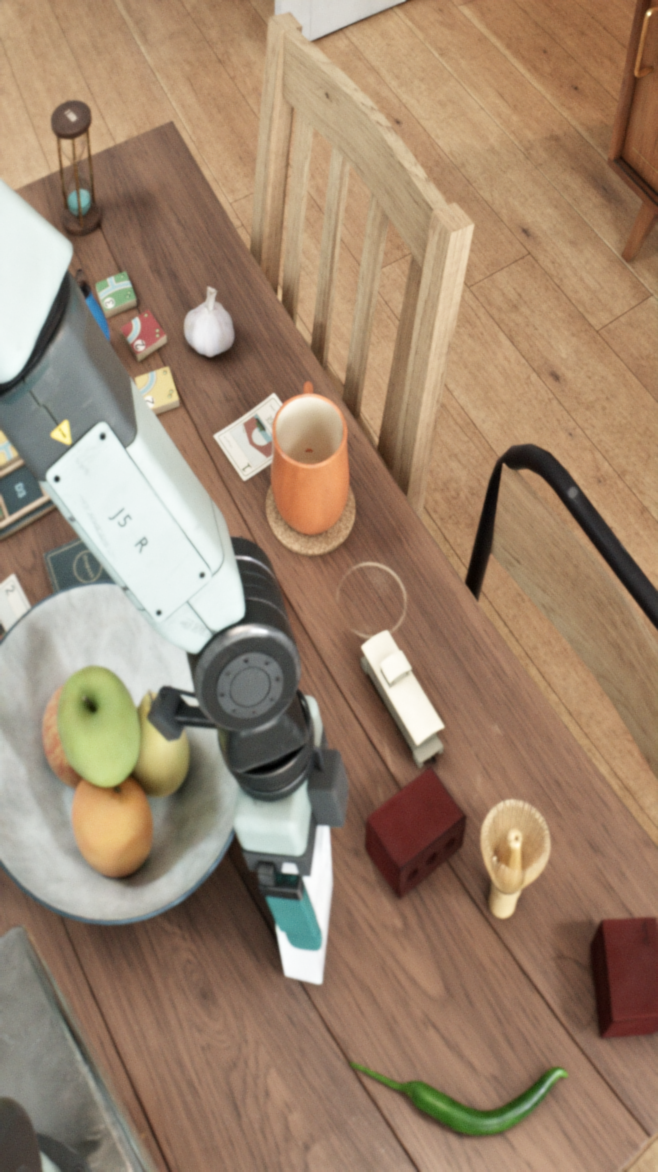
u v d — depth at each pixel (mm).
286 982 733
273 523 1028
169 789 777
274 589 596
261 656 559
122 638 846
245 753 586
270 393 1143
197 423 1089
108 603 842
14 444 444
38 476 457
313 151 2647
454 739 927
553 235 2638
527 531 1096
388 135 1190
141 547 500
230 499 1038
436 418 1240
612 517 2106
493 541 1150
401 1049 721
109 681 721
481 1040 742
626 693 1039
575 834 889
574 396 2301
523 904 834
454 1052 730
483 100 2951
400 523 1074
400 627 993
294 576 999
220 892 768
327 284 1353
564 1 3409
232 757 584
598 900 850
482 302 2428
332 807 642
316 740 673
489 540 1148
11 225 420
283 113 1341
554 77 3103
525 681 985
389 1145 663
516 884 811
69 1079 452
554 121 2957
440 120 2847
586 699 1820
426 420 1225
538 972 794
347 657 956
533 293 2485
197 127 2607
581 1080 735
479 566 1165
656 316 2526
